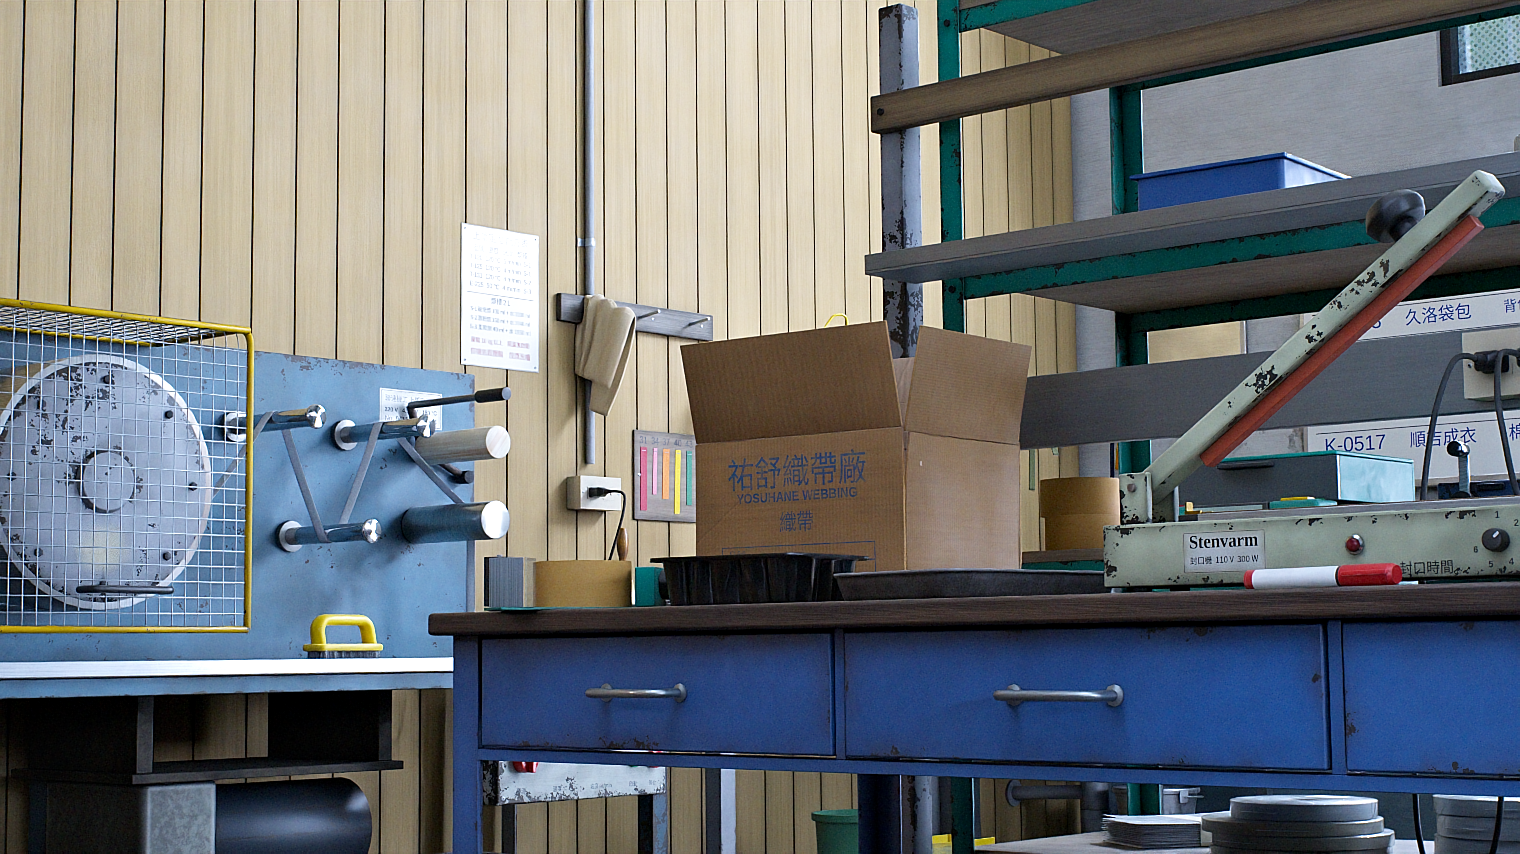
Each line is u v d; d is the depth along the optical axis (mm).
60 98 4039
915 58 3067
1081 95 6437
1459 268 2975
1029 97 2874
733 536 2649
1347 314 1878
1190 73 3304
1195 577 1923
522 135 4866
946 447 2571
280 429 3911
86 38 4087
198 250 4232
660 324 5118
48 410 3482
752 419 2634
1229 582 1901
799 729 2081
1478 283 2989
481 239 4754
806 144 5571
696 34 5304
